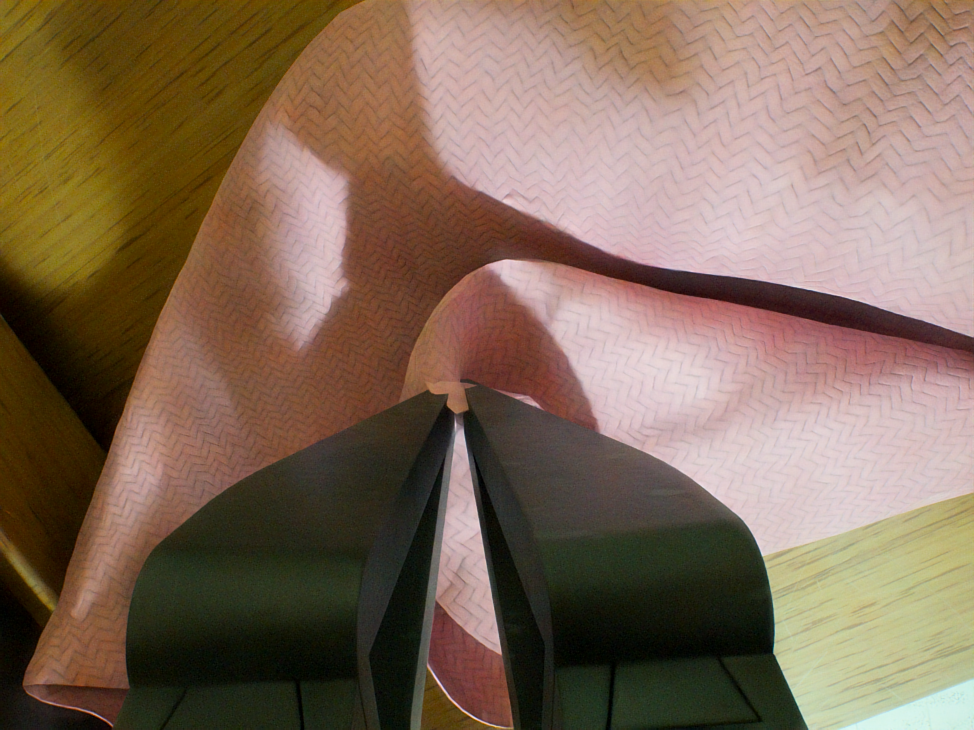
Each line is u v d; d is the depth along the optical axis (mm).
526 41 137
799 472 164
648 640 57
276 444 223
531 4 136
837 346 158
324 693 56
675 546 60
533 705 86
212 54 214
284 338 206
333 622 56
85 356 251
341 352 211
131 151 227
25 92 226
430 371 124
